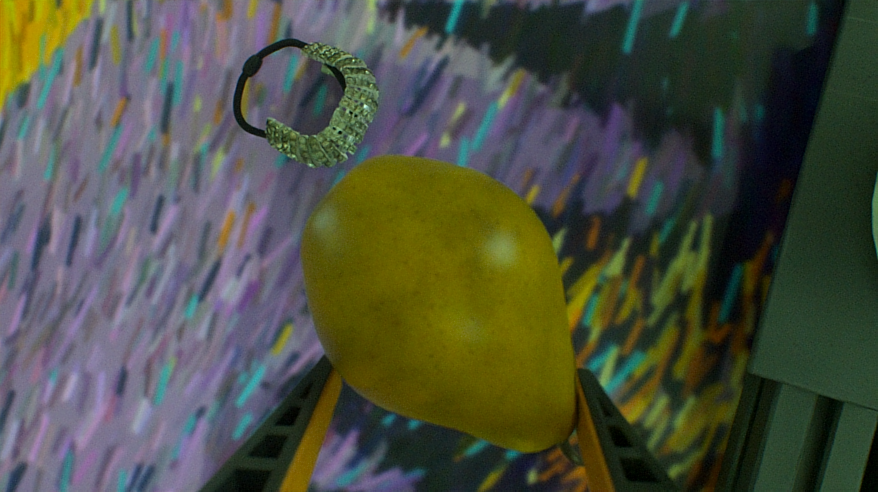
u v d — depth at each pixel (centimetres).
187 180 34.5
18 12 37.4
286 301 33.0
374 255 13.2
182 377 33.5
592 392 15.7
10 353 35.3
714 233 30.0
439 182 14.3
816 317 24.6
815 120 25.6
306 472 13.6
